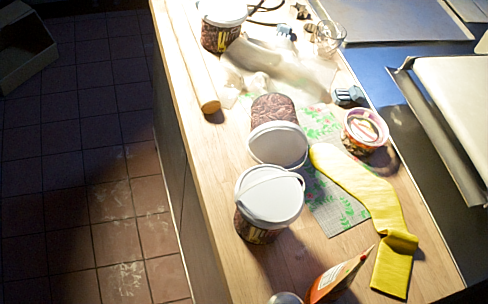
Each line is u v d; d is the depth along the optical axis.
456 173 0.920
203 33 1.148
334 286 0.666
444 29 1.460
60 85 2.171
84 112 2.094
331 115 1.096
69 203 1.798
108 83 2.230
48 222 1.729
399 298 0.835
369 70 1.235
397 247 0.892
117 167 1.944
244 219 0.814
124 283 1.642
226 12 1.080
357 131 1.015
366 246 0.895
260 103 0.969
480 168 0.923
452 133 1.144
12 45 2.270
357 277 0.850
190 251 1.366
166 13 1.237
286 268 0.839
